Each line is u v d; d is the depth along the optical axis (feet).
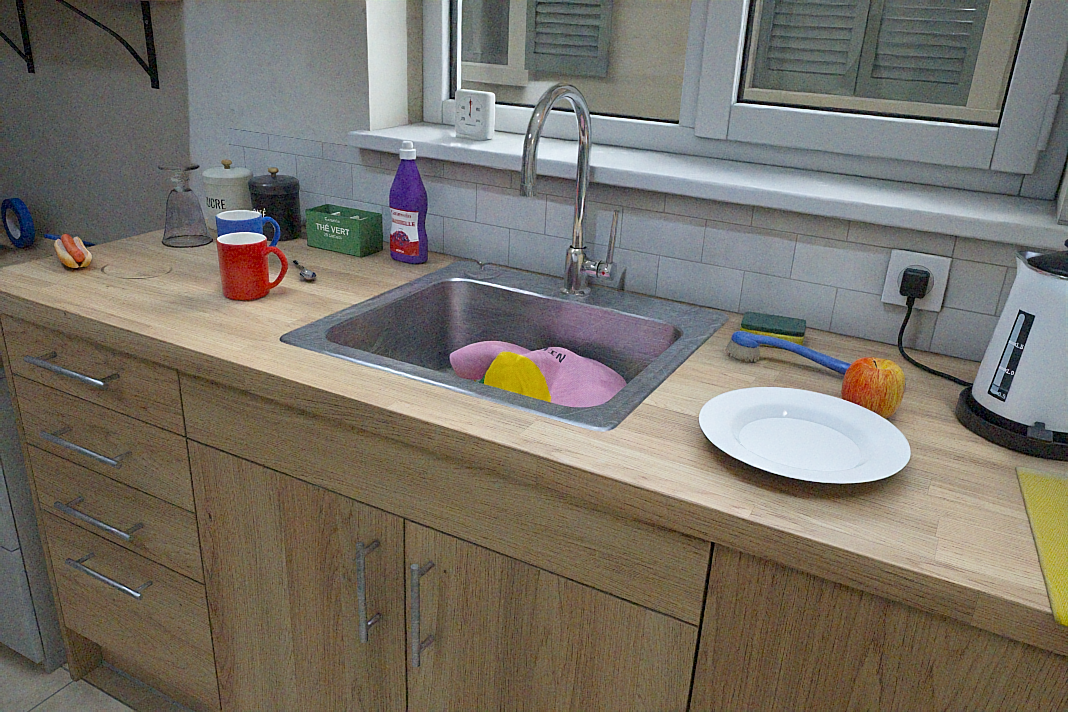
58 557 5.613
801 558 2.850
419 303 4.979
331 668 4.551
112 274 4.997
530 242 5.311
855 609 2.961
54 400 5.014
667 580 3.306
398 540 3.972
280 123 6.002
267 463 4.252
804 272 4.557
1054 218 4.044
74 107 7.005
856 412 3.525
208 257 5.380
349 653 4.433
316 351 4.066
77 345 4.717
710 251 4.770
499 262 5.469
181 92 6.367
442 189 5.498
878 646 2.964
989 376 3.530
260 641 4.793
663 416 3.589
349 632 4.375
